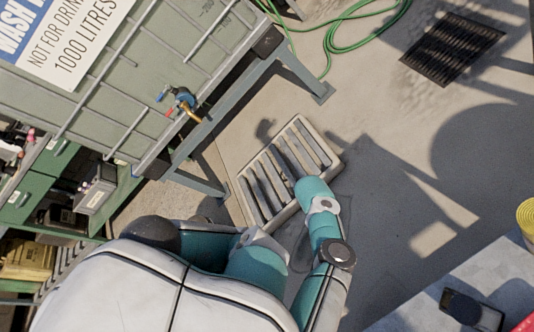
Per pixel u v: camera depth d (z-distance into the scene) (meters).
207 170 2.150
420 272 1.046
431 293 0.483
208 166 2.162
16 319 3.402
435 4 1.441
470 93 1.173
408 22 1.504
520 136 1.011
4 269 2.649
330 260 0.134
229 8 1.181
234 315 0.071
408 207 1.158
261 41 1.318
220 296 0.075
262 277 0.088
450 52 1.296
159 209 2.375
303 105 1.767
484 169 1.042
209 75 1.340
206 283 0.078
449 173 1.110
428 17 1.438
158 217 0.093
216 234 0.114
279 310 0.076
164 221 0.093
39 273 2.825
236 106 2.232
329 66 1.736
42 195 2.075
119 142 1.378
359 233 1.245
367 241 1.210
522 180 0.961
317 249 0.147
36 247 2.946
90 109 1.252
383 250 1.156
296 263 1.383
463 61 1.243
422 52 1.399
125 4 1.044
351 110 1.522
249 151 1.926
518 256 0.432
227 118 2.248
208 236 0.109
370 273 1.154
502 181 0.995
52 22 1.003
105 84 1.205
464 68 1.228
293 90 1.879
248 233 0.113
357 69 1.603
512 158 1.001
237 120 2.151
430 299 0.481
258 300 0.075
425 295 0.487
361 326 1.101
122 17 1.066
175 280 0.077
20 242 2.874
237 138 2.066
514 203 0.952
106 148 1.385
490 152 1.050
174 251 0.092
